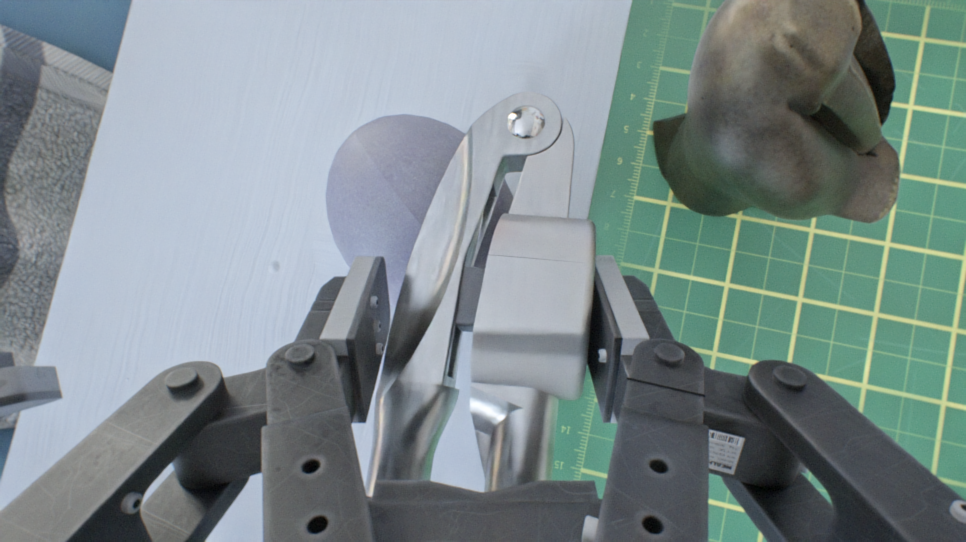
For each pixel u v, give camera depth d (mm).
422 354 128
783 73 119
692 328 201
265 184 223
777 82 121
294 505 67
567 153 140
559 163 139
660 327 115
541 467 120
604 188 208
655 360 98
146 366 220
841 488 77
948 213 197
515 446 120
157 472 82
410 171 157
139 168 228
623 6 217
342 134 222
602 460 200
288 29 228
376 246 161
